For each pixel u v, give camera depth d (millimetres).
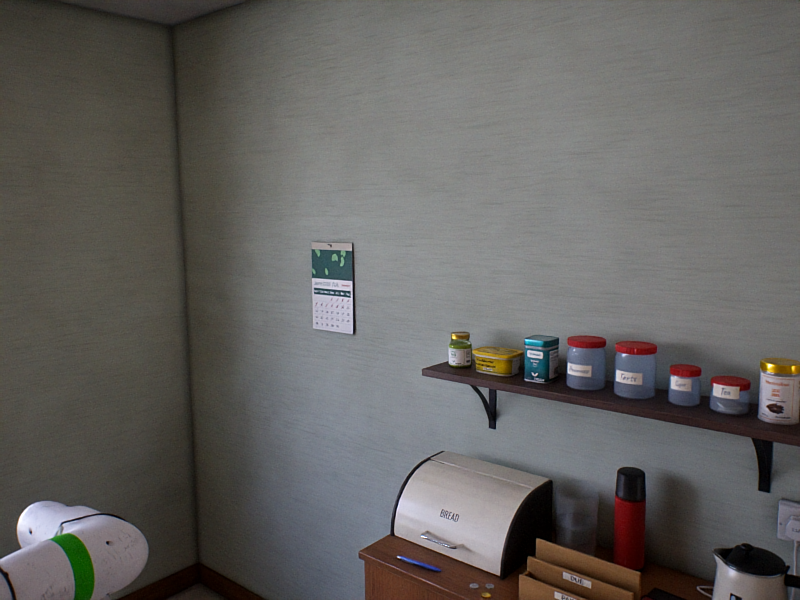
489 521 1800
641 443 1814
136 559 1187
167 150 3040
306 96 2505
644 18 1696
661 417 1569
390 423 2400
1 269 2559
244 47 2704
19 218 2594
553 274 1930
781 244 1551
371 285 2391
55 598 1065
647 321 1769
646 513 1825
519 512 1776
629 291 1792
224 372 3023
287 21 2529
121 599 3014
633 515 1731
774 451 1605
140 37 2907
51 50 2638
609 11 1750
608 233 1813
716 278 1649
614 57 1754
